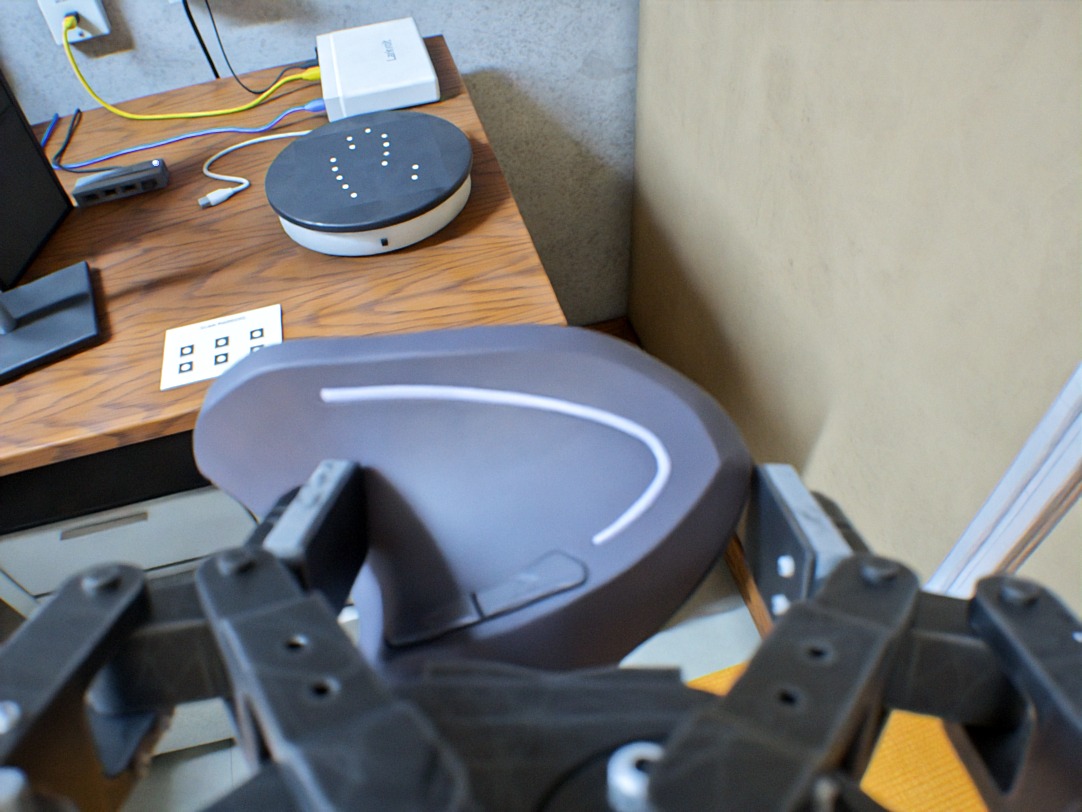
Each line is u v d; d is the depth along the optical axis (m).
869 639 0.083
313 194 0.678
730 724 0.068
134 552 0.833
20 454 0.557
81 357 0.621
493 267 0.662
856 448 0.793
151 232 0.733
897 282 0.656
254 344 0.614
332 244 0.669
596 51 1.120
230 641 0.085
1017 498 0.271
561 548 0.133
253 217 0.736
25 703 0.078
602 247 1.412
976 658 0.098
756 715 0.072
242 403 0.149
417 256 0.678
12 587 0.823
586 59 1.126
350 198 0.670
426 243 0.690
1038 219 0.481
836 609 0.098
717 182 0.977
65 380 0.604
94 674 0.089
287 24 0.974
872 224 0.671
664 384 0.145
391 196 0.667
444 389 0.142
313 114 0.866
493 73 1.106
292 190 0.685
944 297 0.598
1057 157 0.452
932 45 0.535
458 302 0.635
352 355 0.141
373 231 0.658
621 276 1.479
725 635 1.195
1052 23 0.425
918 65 0.556
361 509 0.150
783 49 0.739
